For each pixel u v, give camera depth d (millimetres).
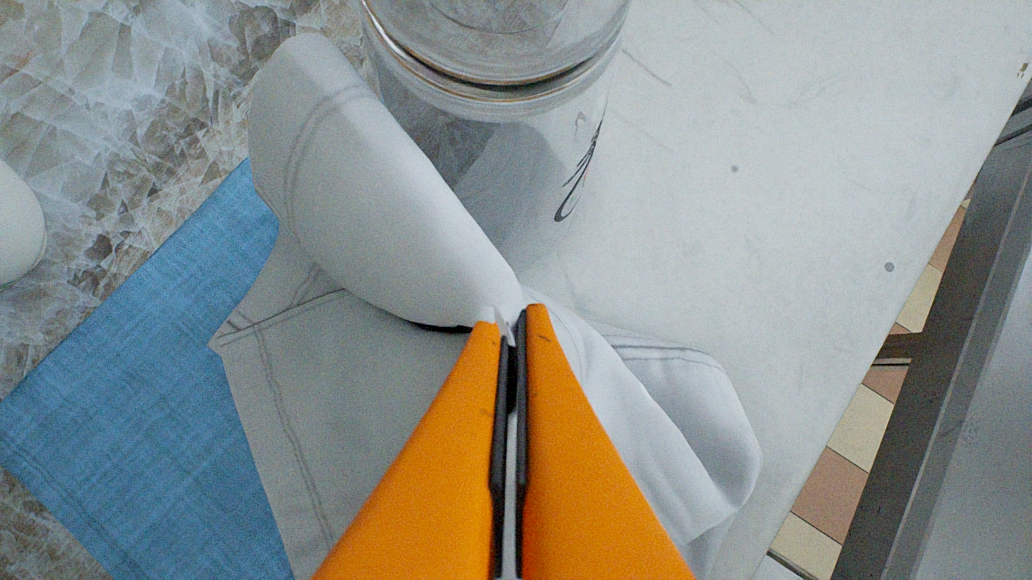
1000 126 268
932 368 298
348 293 209
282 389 228
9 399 226
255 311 232
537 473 61
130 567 224
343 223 108
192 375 233
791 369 247
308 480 227
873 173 260
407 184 102
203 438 229
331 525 225
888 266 255
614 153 258
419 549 52
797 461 242
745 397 245
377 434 165
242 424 228
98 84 252
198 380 232
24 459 227
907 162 261
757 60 266
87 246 243
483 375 76
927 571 251
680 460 205
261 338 230
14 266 211
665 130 260
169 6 258
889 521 280
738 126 261
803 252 254
